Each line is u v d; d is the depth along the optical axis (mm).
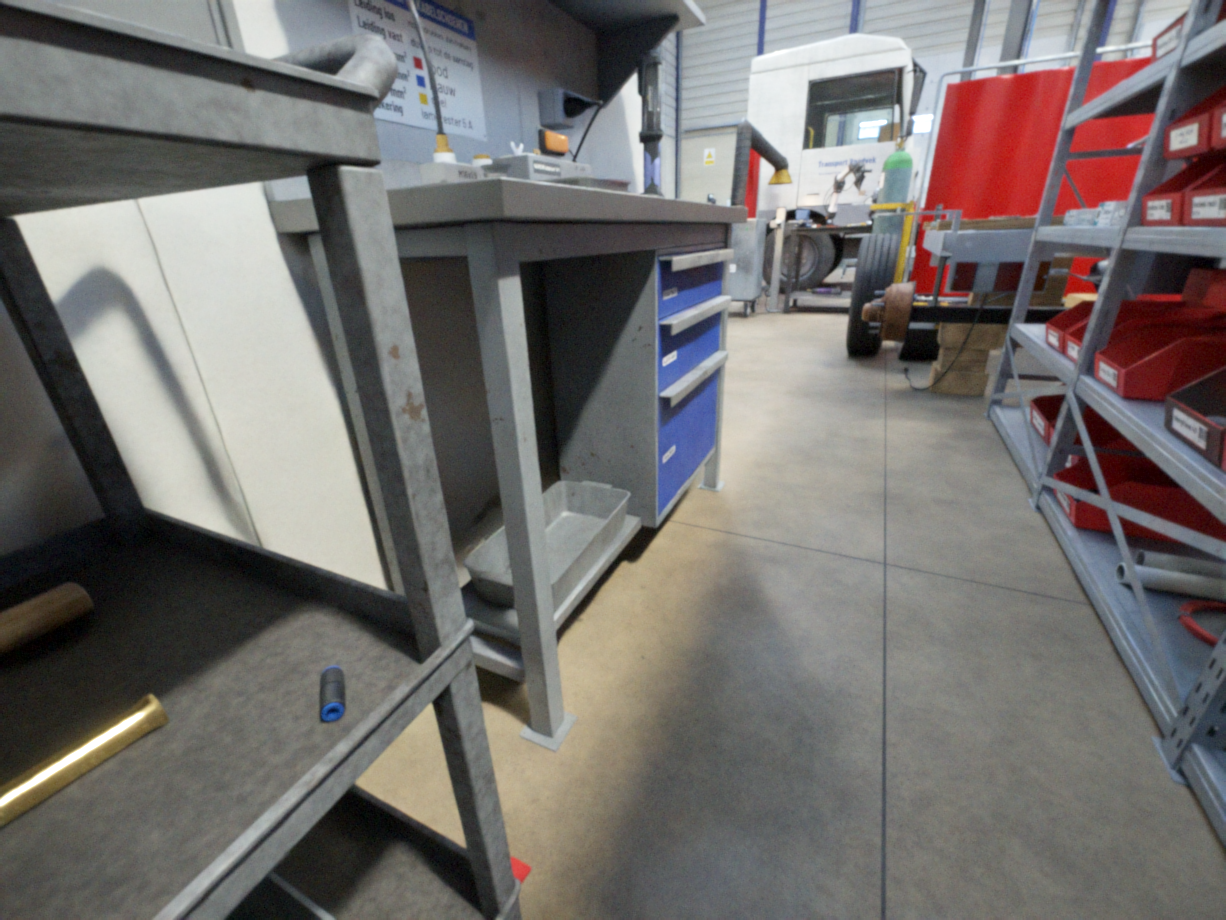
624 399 1224
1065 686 1007
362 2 792
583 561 1066
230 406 710
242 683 387
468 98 1013
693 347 1387
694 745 923
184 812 299
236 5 648
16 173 246
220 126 205
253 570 521
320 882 566
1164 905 680
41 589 508
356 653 411
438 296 1020
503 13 1068
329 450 855
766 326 4932
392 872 572
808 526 1588
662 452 1282
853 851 755
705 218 1180
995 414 2276
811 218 7307
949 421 2380
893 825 786
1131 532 1340
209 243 660
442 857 584
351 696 372
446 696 397
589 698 1026
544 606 840
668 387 1253
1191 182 1219
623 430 1257
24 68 157
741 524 1614
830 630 1174
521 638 868
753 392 2930
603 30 1367
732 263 5247
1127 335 1354
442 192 582
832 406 2646
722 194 15493
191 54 193
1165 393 1210
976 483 1805
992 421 2358
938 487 1789
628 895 716
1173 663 960
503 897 509
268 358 746
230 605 473
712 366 1467
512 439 711
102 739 327
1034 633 1139
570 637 1186
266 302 732
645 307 1117
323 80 234
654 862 753
